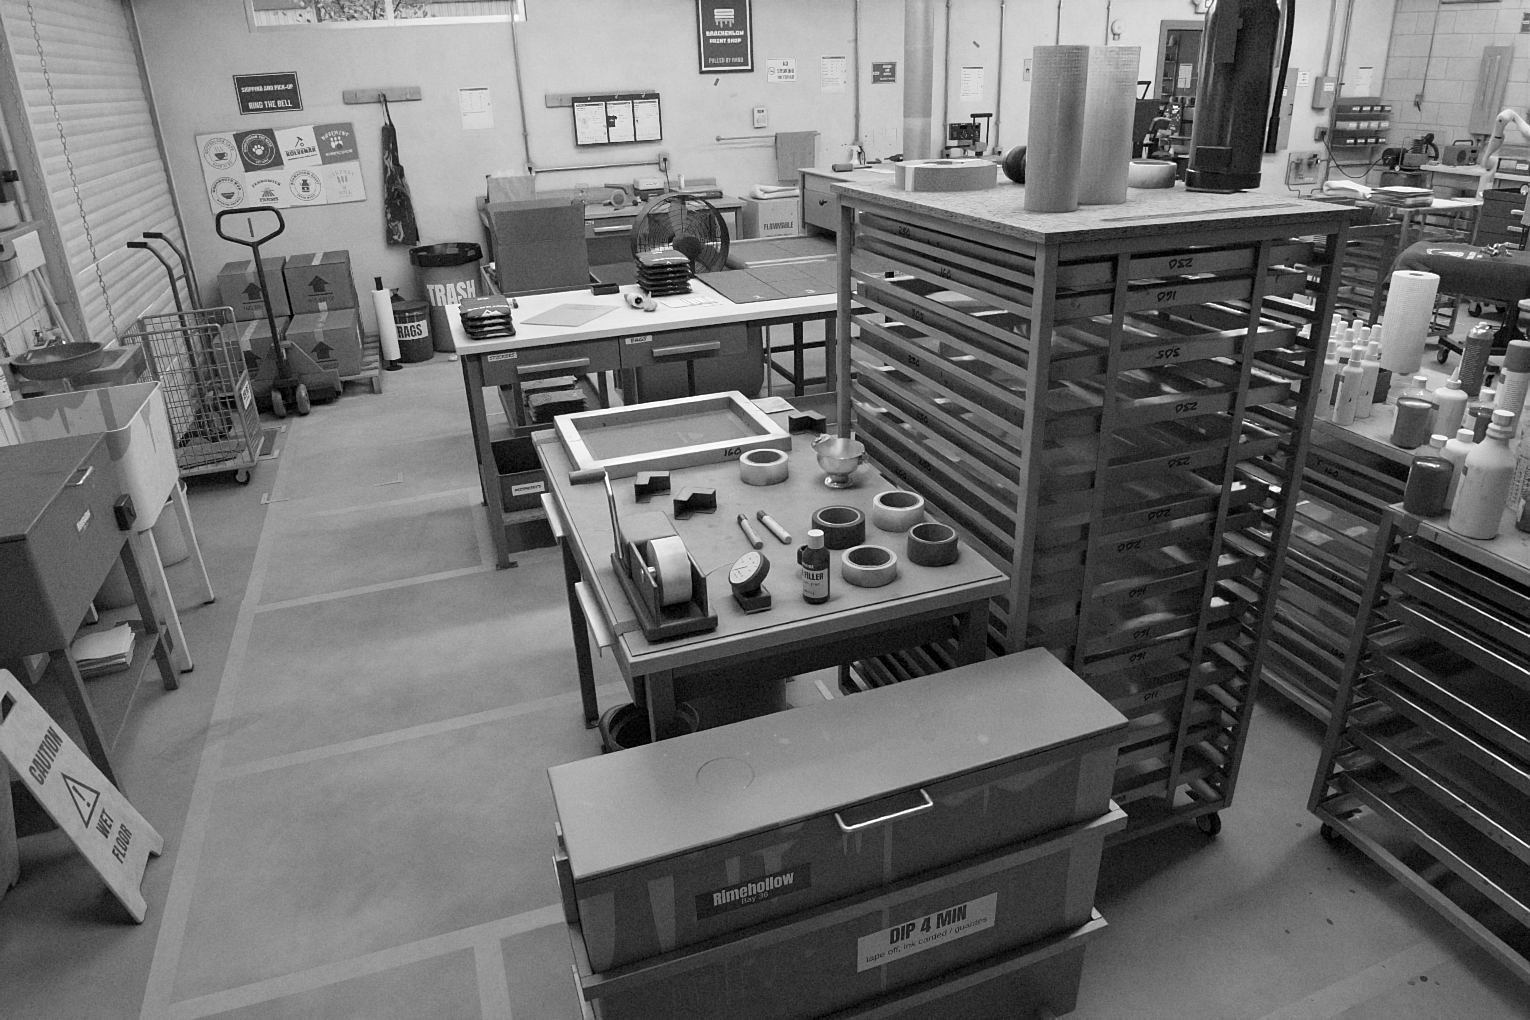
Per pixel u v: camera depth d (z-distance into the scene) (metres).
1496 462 1.759
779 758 1.523
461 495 4.488
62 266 3.977
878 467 2.382
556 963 2.089
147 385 3.292
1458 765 2.267
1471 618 1.845
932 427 2.122
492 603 3.555
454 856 2.392
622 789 1.467
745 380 5.162
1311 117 9.202
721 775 1.490
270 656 3.261
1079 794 1.612
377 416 5.600
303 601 3.607
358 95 6.419
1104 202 1.827
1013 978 1.752
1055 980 1.802
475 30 6.529
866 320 2.388
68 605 2.314
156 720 2.937
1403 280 2.718
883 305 2.250
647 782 1.480
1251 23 1.835
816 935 1.521
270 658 3.250
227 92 6.159
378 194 6.712
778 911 1.471
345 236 6.740
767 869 1.428
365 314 6.982
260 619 3.493
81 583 2.420
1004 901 1.653
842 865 1.480
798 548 1.884
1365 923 2.093
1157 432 2.086
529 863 2.365
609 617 1.680
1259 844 2.332
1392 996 1.918
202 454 4.722
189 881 2.320
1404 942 2.039
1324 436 2.807
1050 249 1.560
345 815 2.534
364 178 6.642
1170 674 2.152
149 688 3.099
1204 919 2.132
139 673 2.790
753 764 1.512
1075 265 1.629
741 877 1.417
